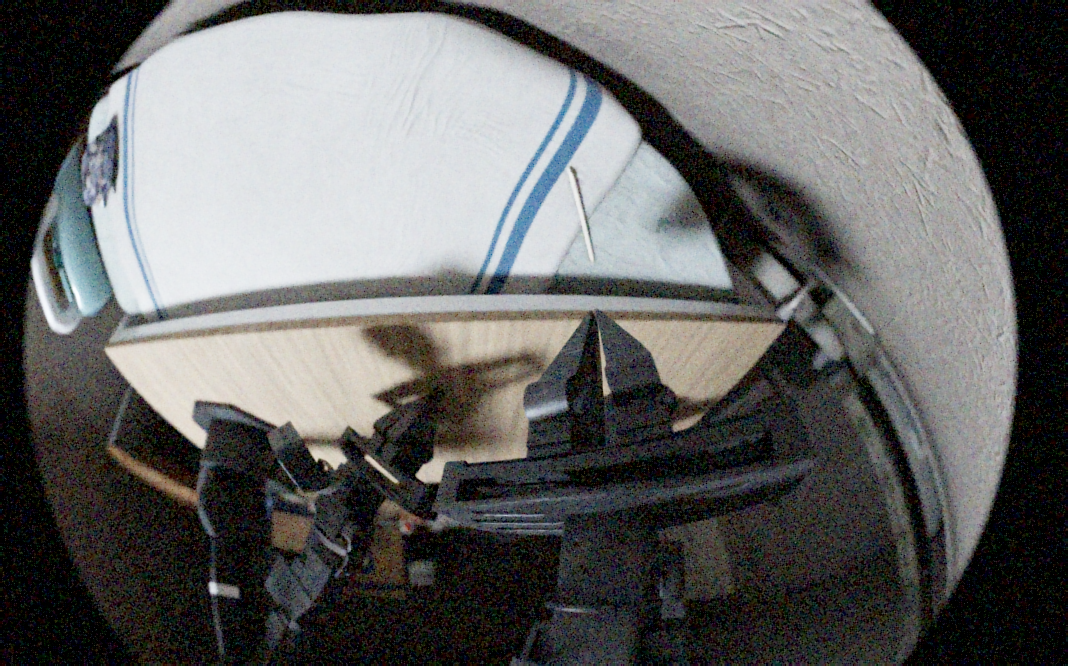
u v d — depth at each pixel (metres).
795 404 0.070
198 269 0.204
